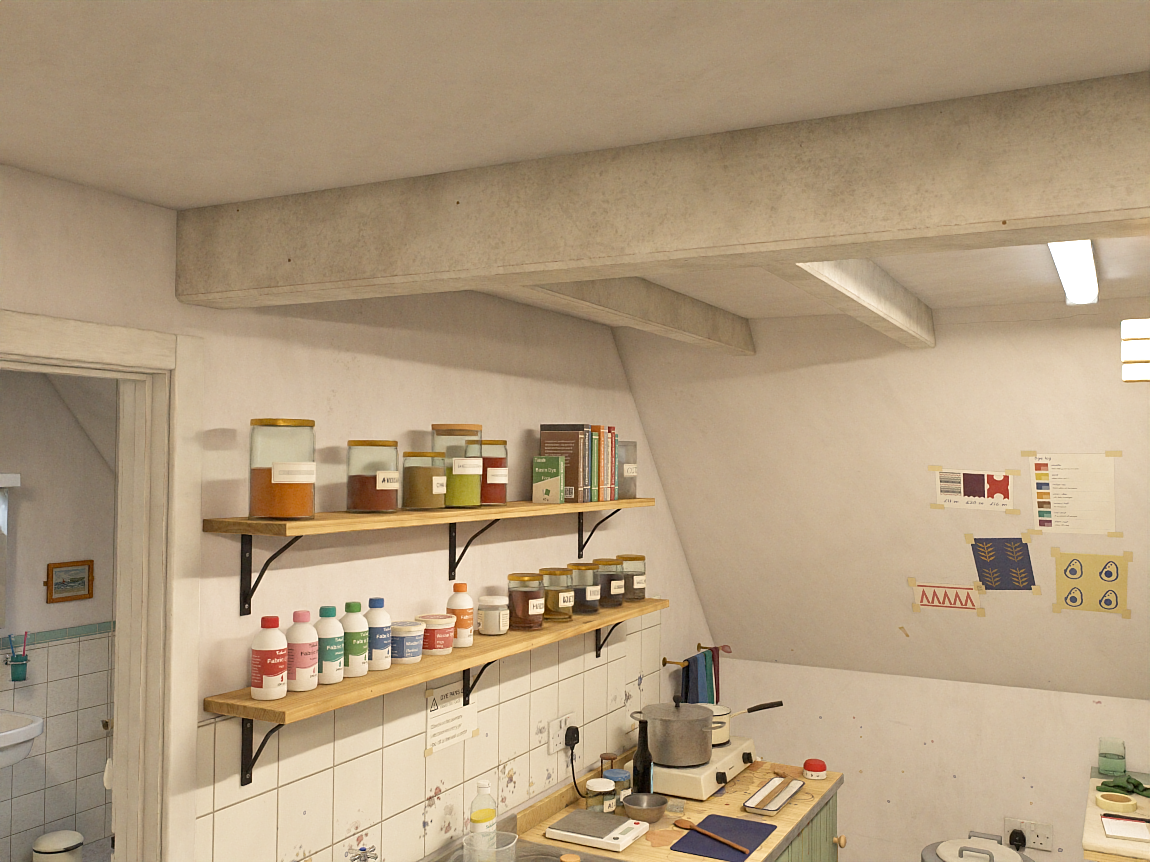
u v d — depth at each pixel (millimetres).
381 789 2181
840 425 3086
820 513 3336
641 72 1093
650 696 3408
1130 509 2902
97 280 1593
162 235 1701
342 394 2090
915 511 3188
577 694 2957
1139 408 2699
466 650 2222
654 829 2689
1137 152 1077
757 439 3237
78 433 4604
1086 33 984
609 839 2546
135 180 1539
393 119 1252
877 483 3173
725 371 3115
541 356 2799
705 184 1296
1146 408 2692
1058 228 1131
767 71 1087
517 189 1422
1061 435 2834
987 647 3441
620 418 3234
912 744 3659
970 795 3566
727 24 971
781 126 1253
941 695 3618
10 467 4324
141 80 1130
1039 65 1063
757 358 3042
